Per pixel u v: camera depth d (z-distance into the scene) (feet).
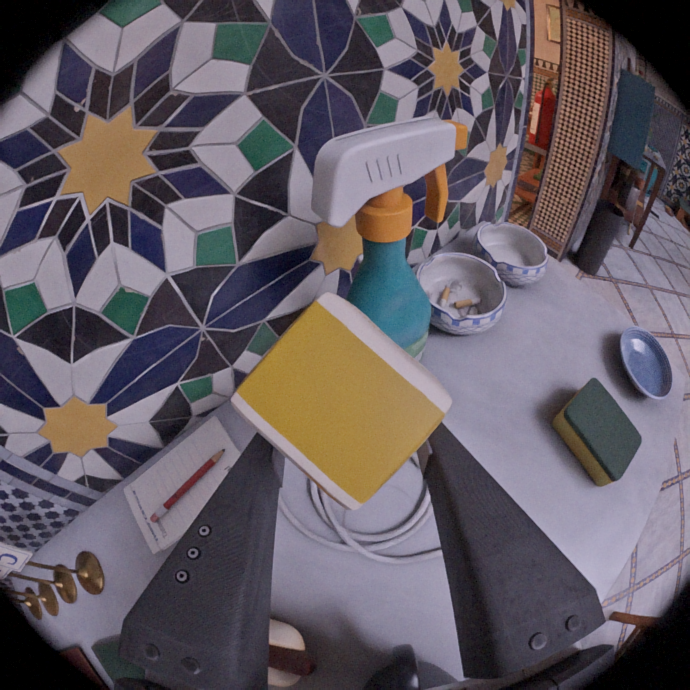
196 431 0.903
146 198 0.451
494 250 1.249
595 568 0.499
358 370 0.208
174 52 0.281
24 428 0.452
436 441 0.317
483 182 1.208
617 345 0.921
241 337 0.864
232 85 0.402
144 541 0.703
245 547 0.209
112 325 0.551
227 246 0.652
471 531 0.211
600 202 4.031
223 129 0.461
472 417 0.864
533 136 3.951
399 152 0.408
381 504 0.753
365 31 0.439
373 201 0.486
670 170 6.022
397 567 0.646
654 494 0.555
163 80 0.312
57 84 0.169
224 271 0.689
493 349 0.991
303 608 0.595
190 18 0.239
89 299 0.476
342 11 0.371
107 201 0.396
